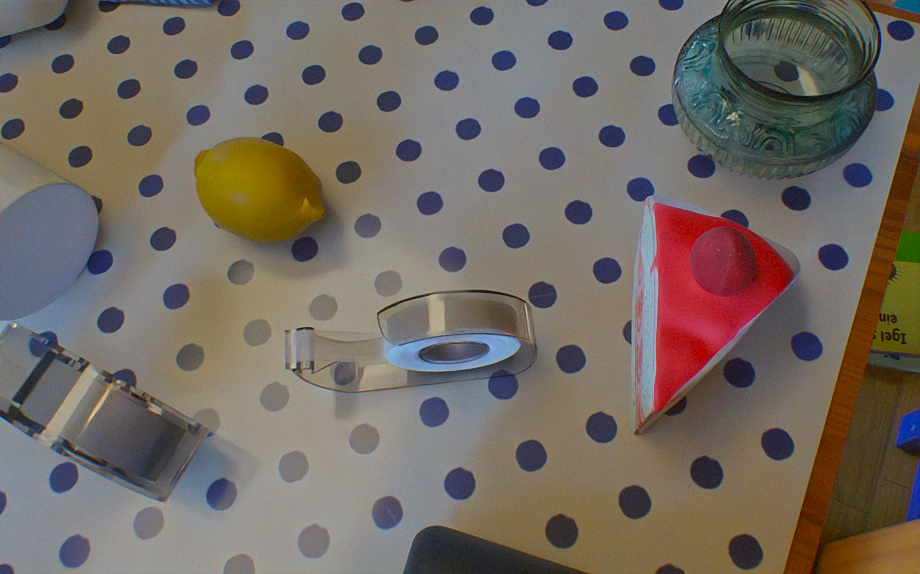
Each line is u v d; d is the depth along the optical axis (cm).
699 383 36.9
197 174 39.5
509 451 36.3
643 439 36.0
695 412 36.3
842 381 36.5
